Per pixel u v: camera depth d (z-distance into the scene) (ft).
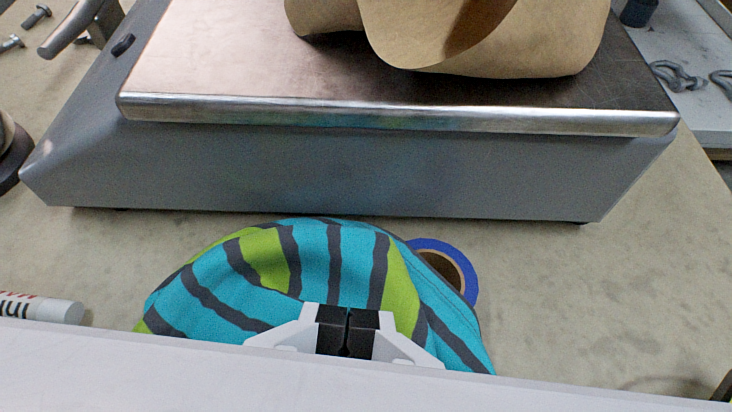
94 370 0.238
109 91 0.690
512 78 0.528
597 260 0.794
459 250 0.799
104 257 0.769
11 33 1.123
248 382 0.246
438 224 0.834
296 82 0.546
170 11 0.642
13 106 1.007
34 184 0.717
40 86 1.055
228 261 0.628
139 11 0.954
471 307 0.659
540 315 0.724
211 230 0.810
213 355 0.268
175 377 0.242
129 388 0.228
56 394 0.216
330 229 0.640
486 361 0.613
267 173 0.681
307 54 0.584
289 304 0.660
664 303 0.744
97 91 0.736
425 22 0.521
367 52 0.590
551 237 0.822
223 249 0.628
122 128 0.604
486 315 0.722
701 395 0.652
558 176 0.673
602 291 0.755
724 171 5.208
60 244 0.783
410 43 0.515
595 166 0.652
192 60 0.568
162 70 0.553
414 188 0.706
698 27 2.210
